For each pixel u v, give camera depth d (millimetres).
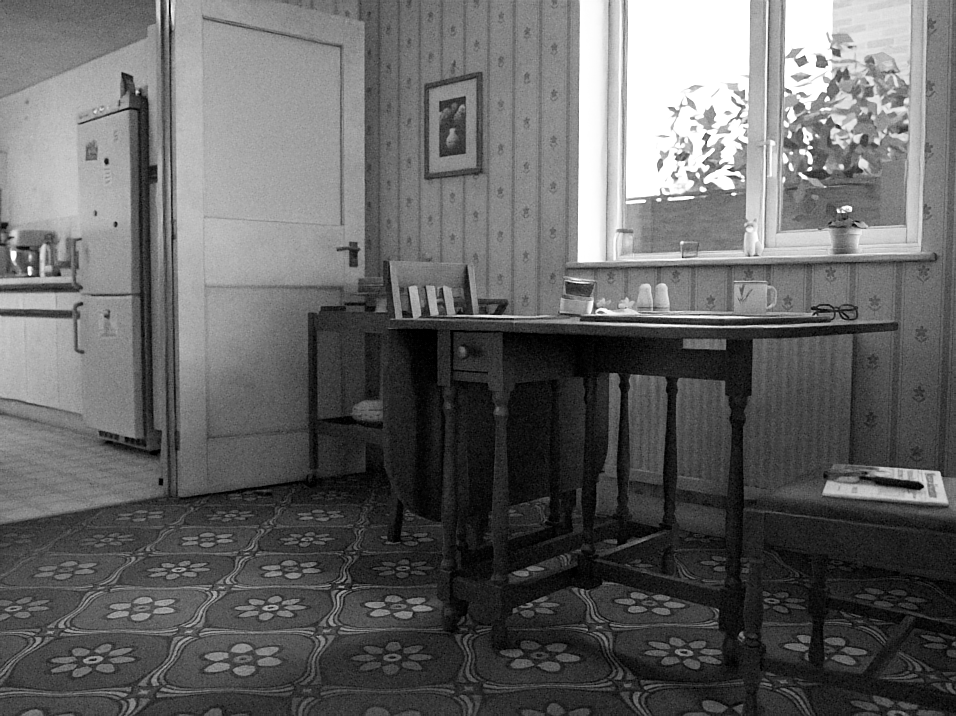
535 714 1671
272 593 2355
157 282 4275
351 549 2778
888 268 2550
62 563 2600
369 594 2354
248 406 3614
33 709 1668
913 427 2523
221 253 3492
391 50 3916
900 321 2534
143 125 4275
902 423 2543
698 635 2070
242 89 3528
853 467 1684
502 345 1921
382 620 2163
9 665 1868
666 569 2523
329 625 2126
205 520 3127
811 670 1464
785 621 2160
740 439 1863
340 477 3901
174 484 3489
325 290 3814
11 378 5611
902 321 2530
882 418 2580
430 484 2190
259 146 3589
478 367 1979
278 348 3686
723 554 2736
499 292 3556
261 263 3604
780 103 2960
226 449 3549
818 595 1821
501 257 3541
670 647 1998
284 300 3692
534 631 2095
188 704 1700
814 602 1826
